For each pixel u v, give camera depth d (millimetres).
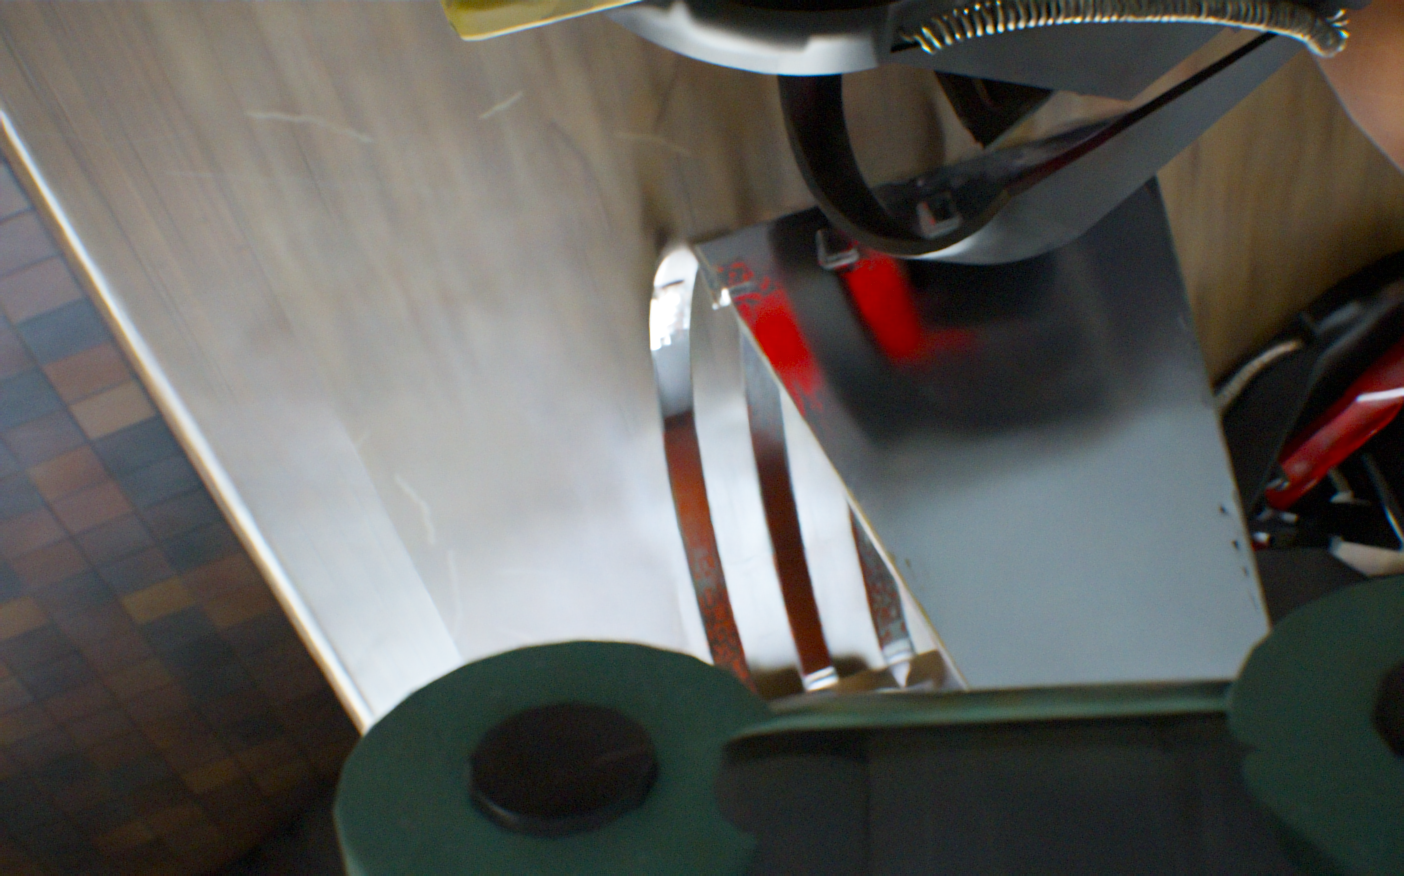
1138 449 342
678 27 268
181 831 2525
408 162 357
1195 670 332
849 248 348
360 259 371
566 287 394
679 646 504
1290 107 423
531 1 202
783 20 264
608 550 464
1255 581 336
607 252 390
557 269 389
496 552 451
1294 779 67
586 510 450
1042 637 332
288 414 396
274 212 355
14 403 1881
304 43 330
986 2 268
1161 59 288
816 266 348
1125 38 283
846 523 487
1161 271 351
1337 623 73
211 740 2396
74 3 310
